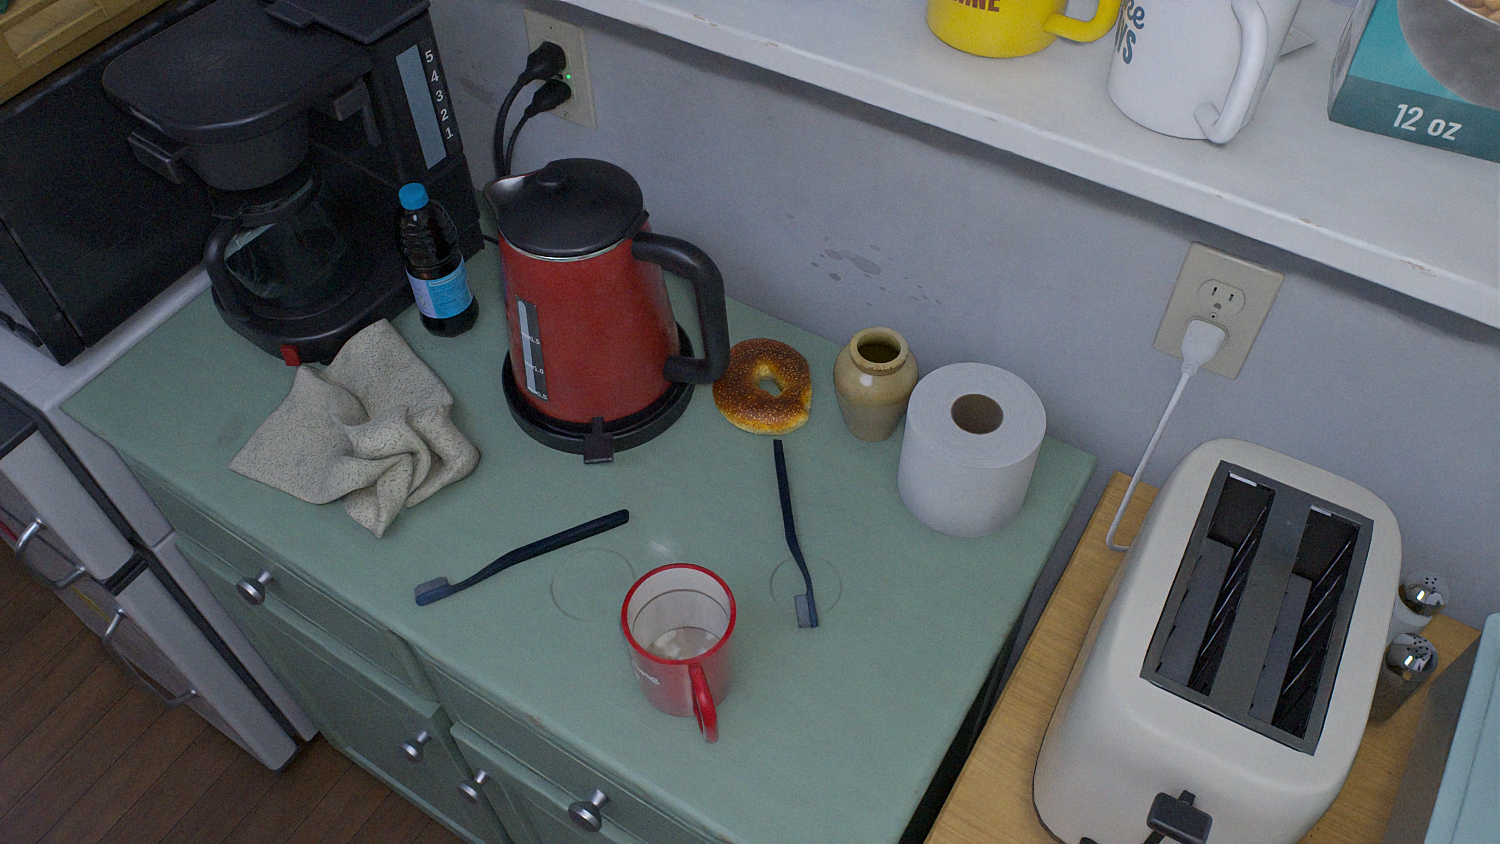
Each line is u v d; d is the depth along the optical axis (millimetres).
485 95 1145
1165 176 532
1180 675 717
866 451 991
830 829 777
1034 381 991
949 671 853
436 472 969
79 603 1590
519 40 1057
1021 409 892
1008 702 835
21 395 1084
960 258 939
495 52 1089
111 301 1099
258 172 934
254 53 916
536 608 895
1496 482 792
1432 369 760
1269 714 698
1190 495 724
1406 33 507
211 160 908
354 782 1698
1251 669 642
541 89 1047
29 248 998
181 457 1000
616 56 1000
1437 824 664
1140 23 520
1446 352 745
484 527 946
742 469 980
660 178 1083
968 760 811
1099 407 968
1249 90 476
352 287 1074
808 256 1043
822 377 1048
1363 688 633
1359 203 516
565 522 948
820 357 1064
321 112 1038
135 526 1232
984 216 894
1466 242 497
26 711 1776
